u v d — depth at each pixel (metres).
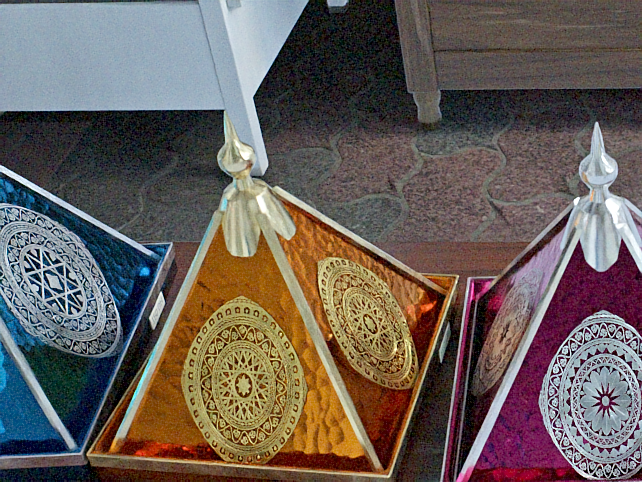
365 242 0.734
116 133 1.628
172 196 1.490
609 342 0.648
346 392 0.663
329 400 0.668
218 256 0.665
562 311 0.647
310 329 0.659
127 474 0.684
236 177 0.651
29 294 0.712
